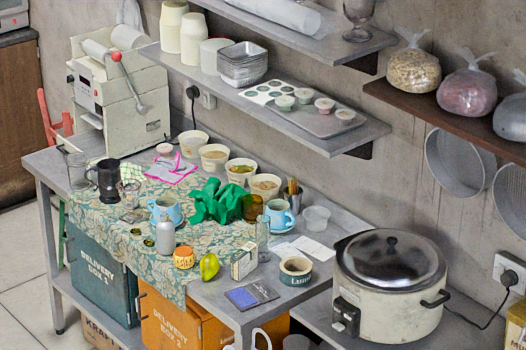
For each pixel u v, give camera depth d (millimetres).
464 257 3197
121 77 3862
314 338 3993
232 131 3967
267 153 3834
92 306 4138
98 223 3676
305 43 3066
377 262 2968
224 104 3950
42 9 4878
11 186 5232
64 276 4313
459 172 3094
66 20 4726
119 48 3985
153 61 3723
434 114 2778
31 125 5168
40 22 4939
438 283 2959
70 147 3988
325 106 3294
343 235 3569
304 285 3319
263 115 3321
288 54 3546
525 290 2992
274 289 3304
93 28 4554
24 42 4957
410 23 3051
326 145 3149
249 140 3898
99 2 4438
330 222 3639
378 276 2935
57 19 4792
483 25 2839
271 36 3141
